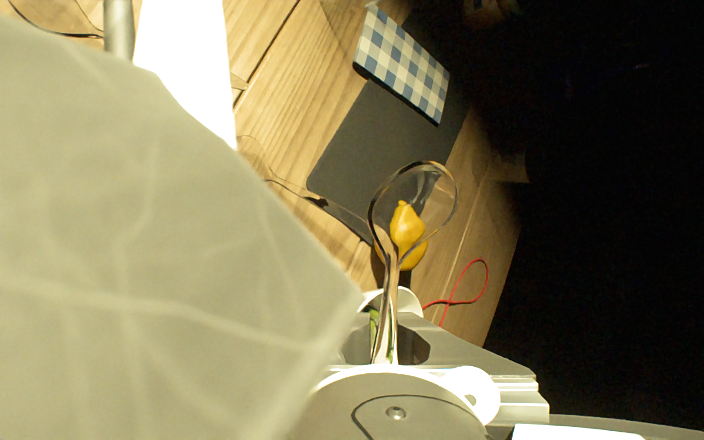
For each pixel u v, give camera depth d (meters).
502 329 1.654
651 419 2.554
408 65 0.429
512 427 0.087
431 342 0.135
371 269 0.436
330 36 0.372
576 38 2.127
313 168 0.372
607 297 1.243
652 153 3.336
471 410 0.075
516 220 0.668
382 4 0.412
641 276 1.592
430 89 0.458
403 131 0.444
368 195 0.417
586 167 3.184
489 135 0.578
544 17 0.692
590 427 0.084
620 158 3.493
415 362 0.149
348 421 0.062
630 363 1.310
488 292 0.625
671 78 2.639
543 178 2.536
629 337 1.556
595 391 1.257
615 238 1.309
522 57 0.641
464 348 0.125
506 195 0.633
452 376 0.083
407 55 0.427
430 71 0.455
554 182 2.686
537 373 1.708
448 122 0.499
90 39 0.246
